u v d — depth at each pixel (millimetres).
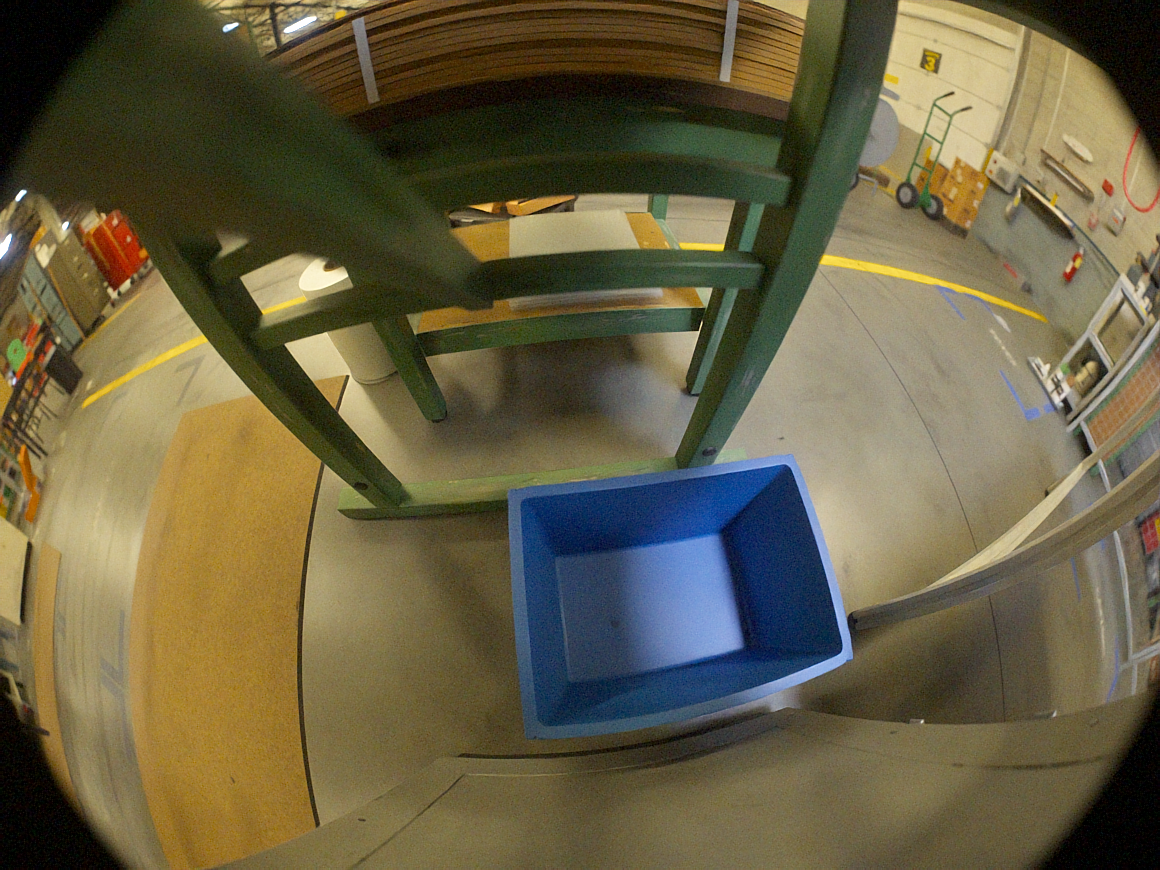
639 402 793
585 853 144
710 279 298
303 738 389
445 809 209
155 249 138
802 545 429
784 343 902
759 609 517
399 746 419
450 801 229
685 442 593
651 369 844
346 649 505
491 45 220
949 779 72
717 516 569
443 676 498
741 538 588
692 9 189
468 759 373
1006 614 432
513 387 818
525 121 310
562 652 510
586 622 551
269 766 329
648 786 258
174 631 433
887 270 1211
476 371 846
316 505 657
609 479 456
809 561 411
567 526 522
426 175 205
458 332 621
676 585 581
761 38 207
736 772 243
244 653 457
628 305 636
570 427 760
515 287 287
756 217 435
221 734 332
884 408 786
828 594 367
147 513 595
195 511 618
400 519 649
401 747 418
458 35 202
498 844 156
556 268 278
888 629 496
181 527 587
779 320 331
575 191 222
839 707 432
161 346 1073
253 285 1216
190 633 444
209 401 831
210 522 607
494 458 722
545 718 322
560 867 126
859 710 419
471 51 220
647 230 799
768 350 369
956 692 375
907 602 378
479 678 500
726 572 589
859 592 547
